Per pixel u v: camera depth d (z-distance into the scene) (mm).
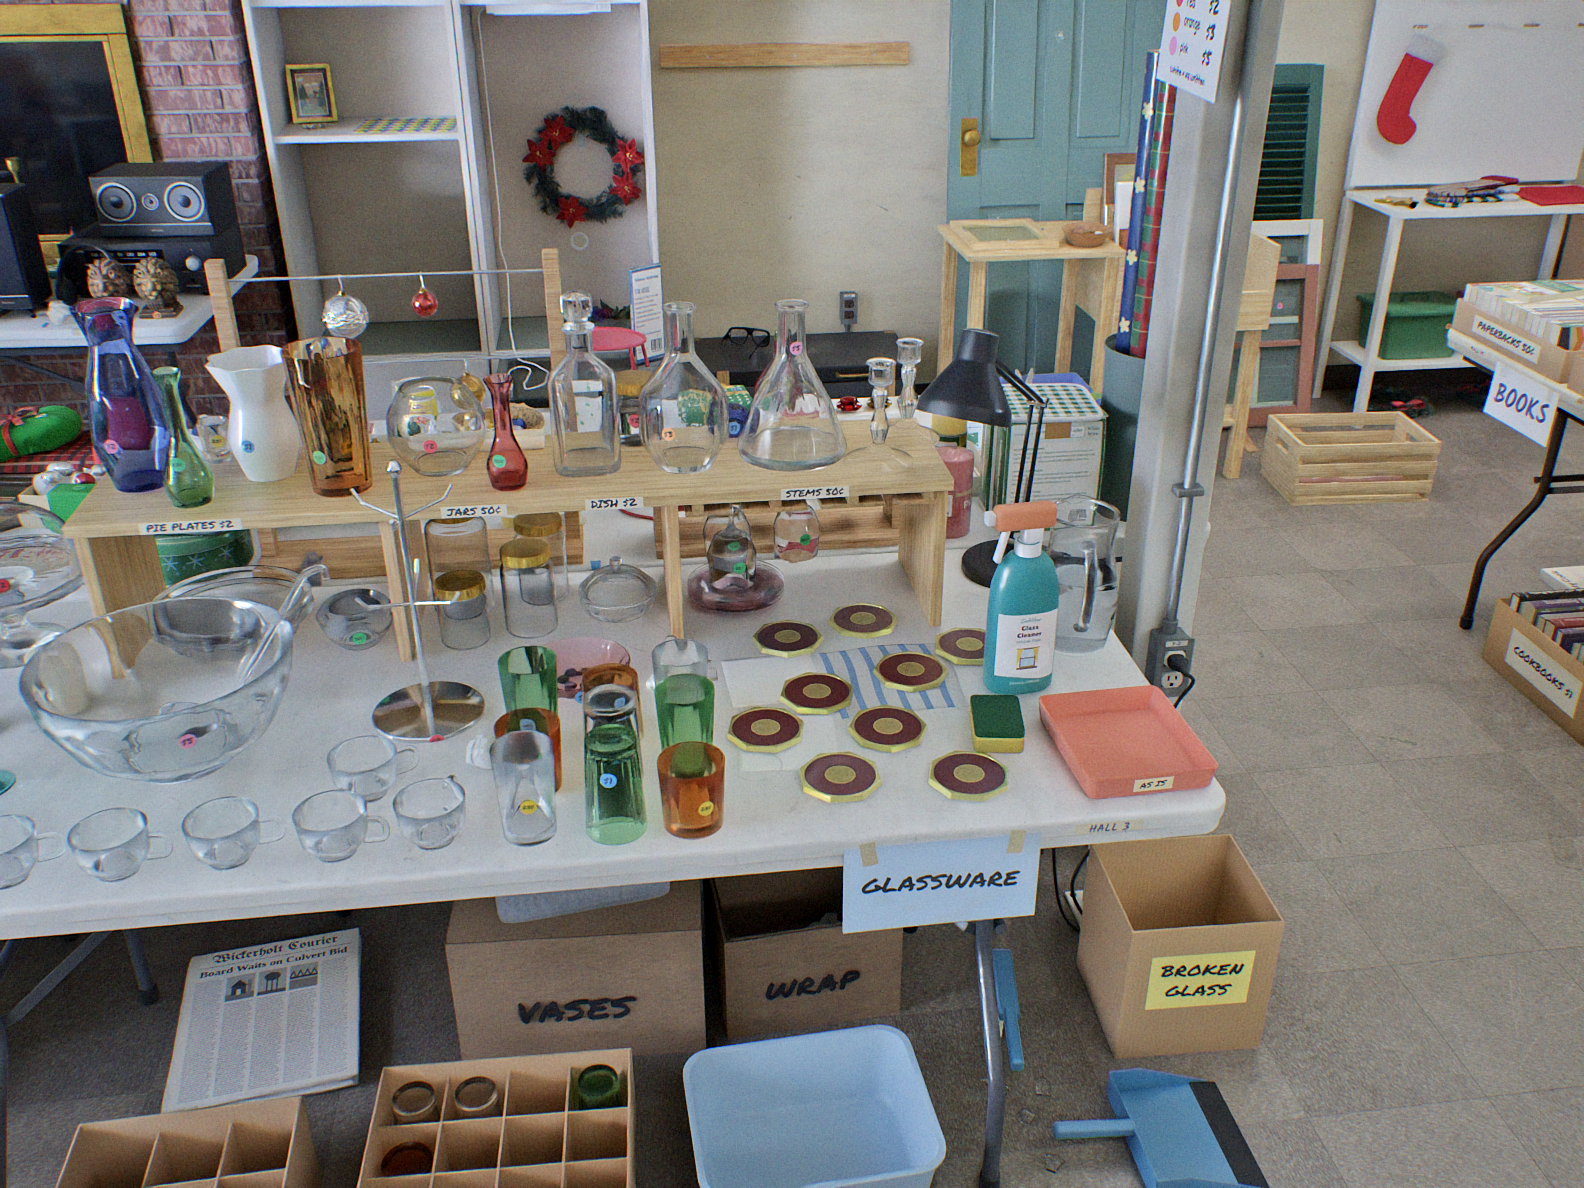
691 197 4651
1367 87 4718
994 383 1906
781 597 2174
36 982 2459
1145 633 2275
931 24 4507
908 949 2536
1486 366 3332
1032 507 1809
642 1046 2300
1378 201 4711
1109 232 4120
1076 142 4552
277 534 2382
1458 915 2620
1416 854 2783
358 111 4379
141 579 2039
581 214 4533
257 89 3972
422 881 1573
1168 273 2046
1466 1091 2240
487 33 4329
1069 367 4646
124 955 2521
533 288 4706
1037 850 1673
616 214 4577
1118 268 4140
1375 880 2711
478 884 1585
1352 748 3122
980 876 1679
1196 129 1918
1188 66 1923
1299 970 2488
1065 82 4473
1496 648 3420
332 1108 2208
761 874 2516
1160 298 2082
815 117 4589
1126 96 4525
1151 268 2238
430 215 4552
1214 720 3225
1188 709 3268
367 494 1918
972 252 4092
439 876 1574
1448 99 4775
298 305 4261
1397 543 4083
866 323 4933
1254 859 2769
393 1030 2357
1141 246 2242
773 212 4711
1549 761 3076
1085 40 4443
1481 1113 2200
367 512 1870
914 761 1771
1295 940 2558
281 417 1929
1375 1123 2182
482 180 4329
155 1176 1950
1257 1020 2295
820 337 4791
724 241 4733
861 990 2352
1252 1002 2275
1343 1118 2191
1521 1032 2354
